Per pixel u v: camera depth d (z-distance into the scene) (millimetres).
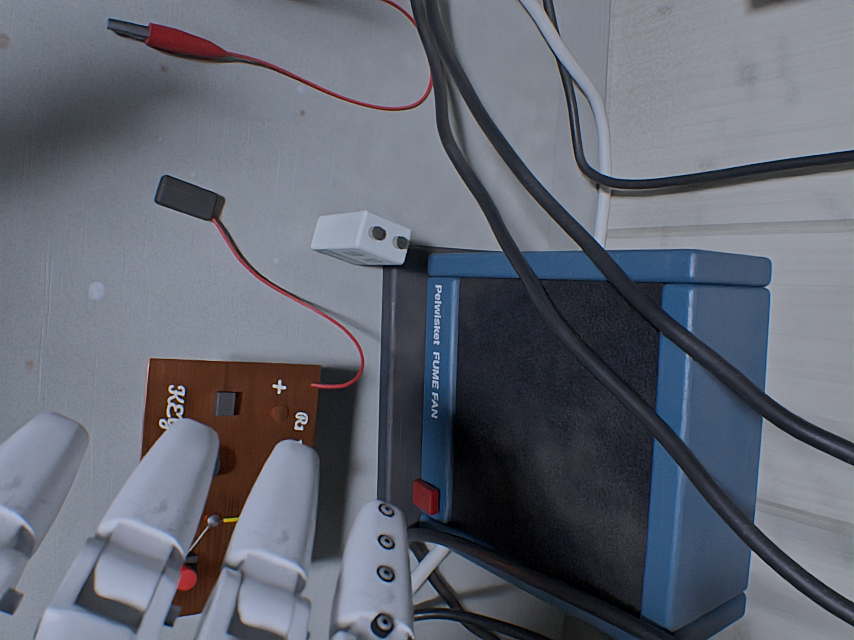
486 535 302
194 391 238
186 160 271
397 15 330
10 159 231
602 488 247
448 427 321
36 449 93
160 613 82
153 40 251
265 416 255
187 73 269
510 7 376
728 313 228
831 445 177
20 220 235
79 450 100
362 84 320
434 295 329
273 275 298
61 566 249
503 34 374
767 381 340
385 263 294
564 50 387
